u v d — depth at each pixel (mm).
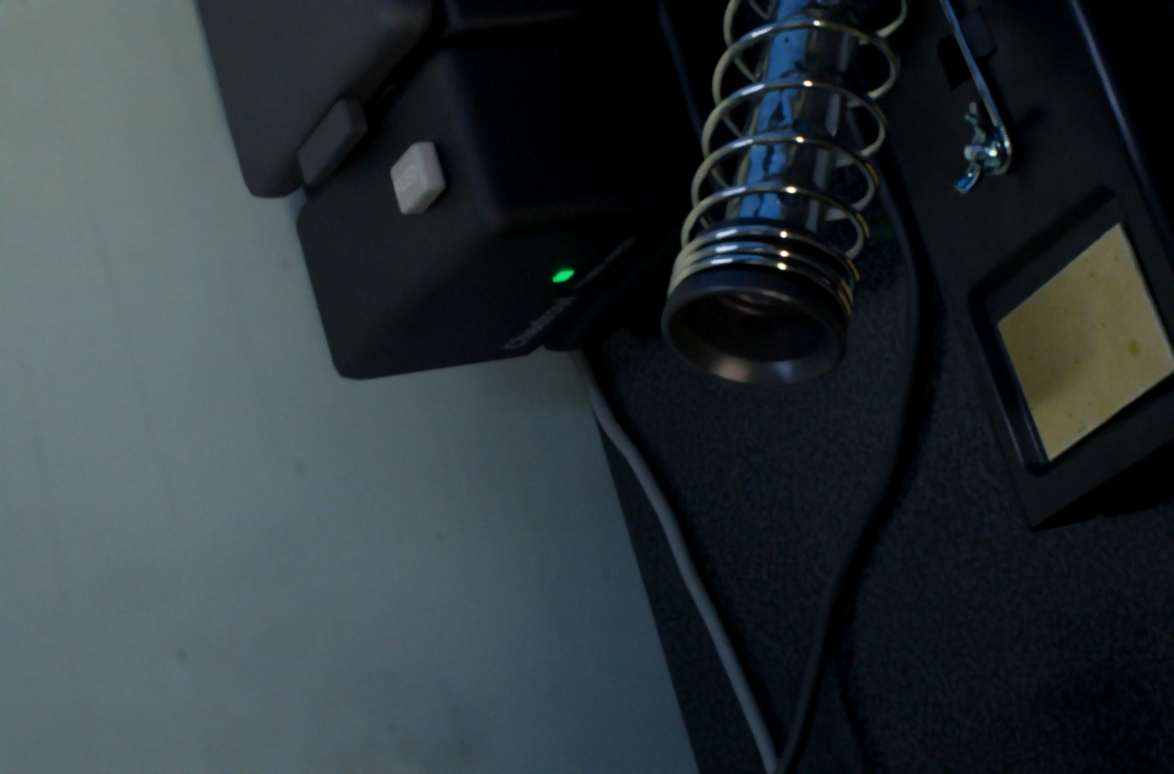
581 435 1017
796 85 695
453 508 986
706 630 965
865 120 836
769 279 666
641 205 850
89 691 911
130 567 931
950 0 746
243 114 940
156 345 962
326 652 949
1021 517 797
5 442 928
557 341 970
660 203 853
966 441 816
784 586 916
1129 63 700
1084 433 728
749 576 935
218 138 998
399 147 869
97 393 947
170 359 962
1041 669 799
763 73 716
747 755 952
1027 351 745
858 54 789
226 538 948
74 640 915
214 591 940
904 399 830
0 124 965
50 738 901
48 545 922
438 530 981
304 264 995
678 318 686
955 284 764
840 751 900
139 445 947
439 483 987
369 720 947
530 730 970
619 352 992
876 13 779
